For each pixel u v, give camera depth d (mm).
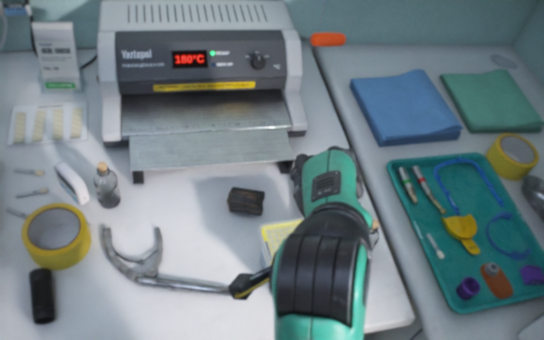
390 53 1247
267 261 722
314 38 912
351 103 1097
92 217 815
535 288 846
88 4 1007
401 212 918
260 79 957
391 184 960
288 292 367
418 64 1234
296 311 373
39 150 888
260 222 859
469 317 796
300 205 548
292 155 906
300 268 367
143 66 896
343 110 1086
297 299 367
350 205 465
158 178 887
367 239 421
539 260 878
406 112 1069
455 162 991
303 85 1113
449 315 794
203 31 942
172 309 735
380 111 1058
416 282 828
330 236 392
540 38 1255
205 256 800
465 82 1188
